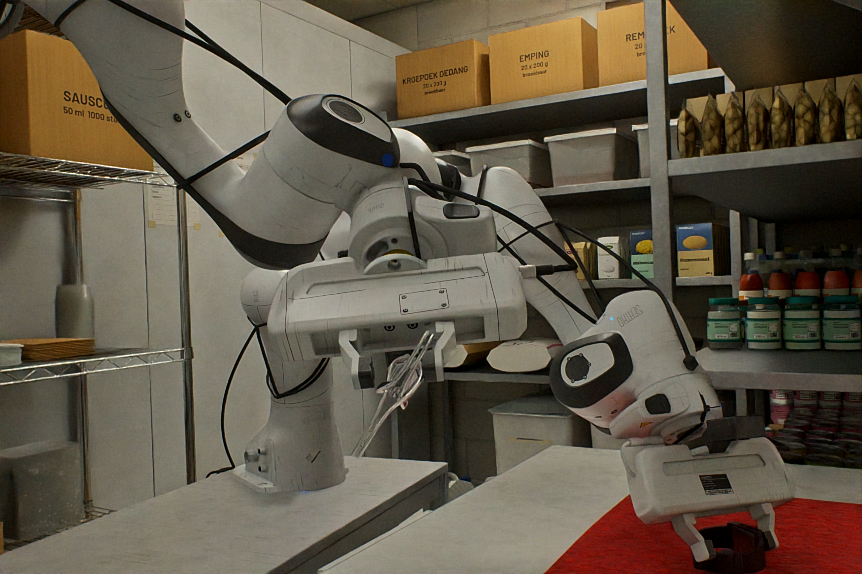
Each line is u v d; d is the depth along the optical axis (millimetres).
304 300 605
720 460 855
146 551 1016
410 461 1475
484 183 1114
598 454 1385
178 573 932
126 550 1023
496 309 576
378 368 3490
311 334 591
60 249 2145
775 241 2998
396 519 1253
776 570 809
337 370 3225
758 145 1472
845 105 1409
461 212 656
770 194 1863
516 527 994
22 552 1030
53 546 1050
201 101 2615
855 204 2250
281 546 1016
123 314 2318
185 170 722
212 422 2613
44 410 2089
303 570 1001
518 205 1072
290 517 1143
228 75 2730
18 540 1839
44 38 1673
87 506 2118
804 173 1479
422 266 620
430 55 3308
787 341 1708
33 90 1648
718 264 2800
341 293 608
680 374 874
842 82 1525
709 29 1838
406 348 596
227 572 930
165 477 2434
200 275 2587
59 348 1766
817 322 1681
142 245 2386
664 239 1457
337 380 3223
